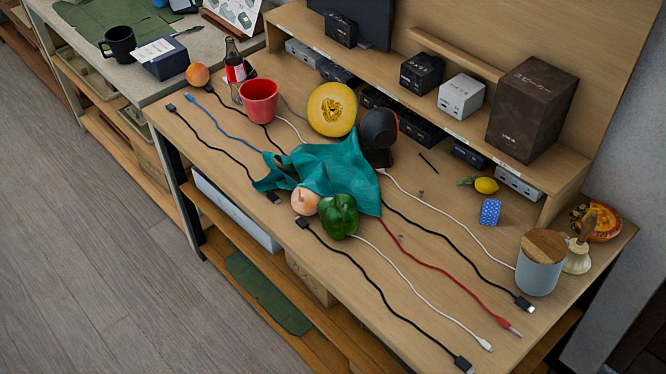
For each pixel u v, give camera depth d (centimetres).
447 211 136.2
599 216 129.3
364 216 135.7
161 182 232.0
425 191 140.8
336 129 152.7
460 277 123.2
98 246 226.7
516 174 126.5
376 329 115.8
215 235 216.5
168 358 193.1
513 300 119.0
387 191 141.1
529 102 116.3
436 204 137.8
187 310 205.9
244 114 162.1
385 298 120.0
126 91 168.4
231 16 188.1
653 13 100.9
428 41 141.5
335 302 155.2
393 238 130.4
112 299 209.6
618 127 123.2
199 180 181.3
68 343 197.7
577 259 121.7
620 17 105.8
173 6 195.6
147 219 235.9
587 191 138.8
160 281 214.7
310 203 131.2
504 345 112.1
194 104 166.6
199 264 219.6
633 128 120.6
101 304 208.2
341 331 150.1
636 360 175.1
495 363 109.5
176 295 210.3
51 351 195.8
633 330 169.3
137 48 170.5
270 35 179.3
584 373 177.0
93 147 267.2
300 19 171.4
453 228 132.6
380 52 158.4
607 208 131.5
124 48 172.9
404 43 154.6
